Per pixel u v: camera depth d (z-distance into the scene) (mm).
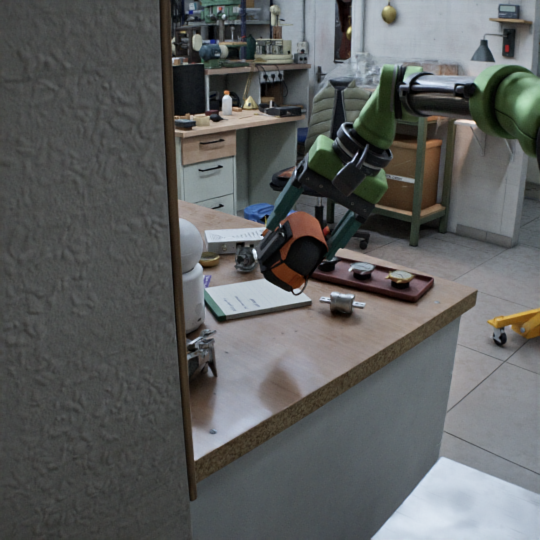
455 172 3876
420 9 3693
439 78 554
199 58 4669
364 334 837
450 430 2035
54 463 409
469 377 2348
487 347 2569
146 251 419
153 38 374
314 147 706
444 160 3908
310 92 5596
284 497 757
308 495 799
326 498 837
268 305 907
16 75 318
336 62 5286
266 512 737
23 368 373
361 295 958
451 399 2210
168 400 473
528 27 3235
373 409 859
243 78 4955
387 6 3822
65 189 361
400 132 4087
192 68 4357
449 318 925
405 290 965
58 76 336
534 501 771
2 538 391
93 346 408
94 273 393
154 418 467
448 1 3539
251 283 984
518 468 1831
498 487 803
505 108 442
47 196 354
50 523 419
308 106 5662
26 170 339
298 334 839
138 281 421
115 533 470
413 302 932
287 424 688
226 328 857
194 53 4621
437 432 1065
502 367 2411
